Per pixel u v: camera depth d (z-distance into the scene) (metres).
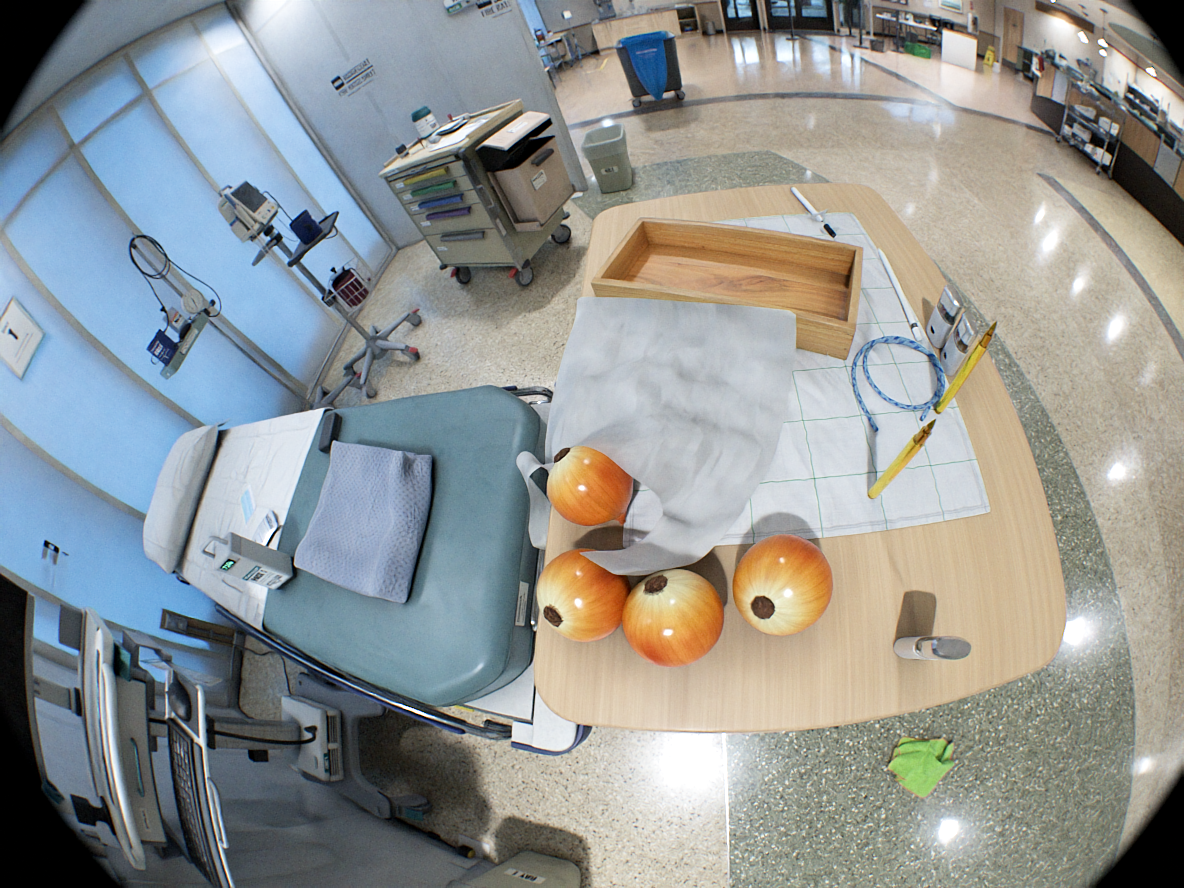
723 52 4.809
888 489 0.299
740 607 0.253
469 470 0.707
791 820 0.648
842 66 3.536
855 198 0.513
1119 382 0.804
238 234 1.068
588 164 2.813
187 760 0.243
